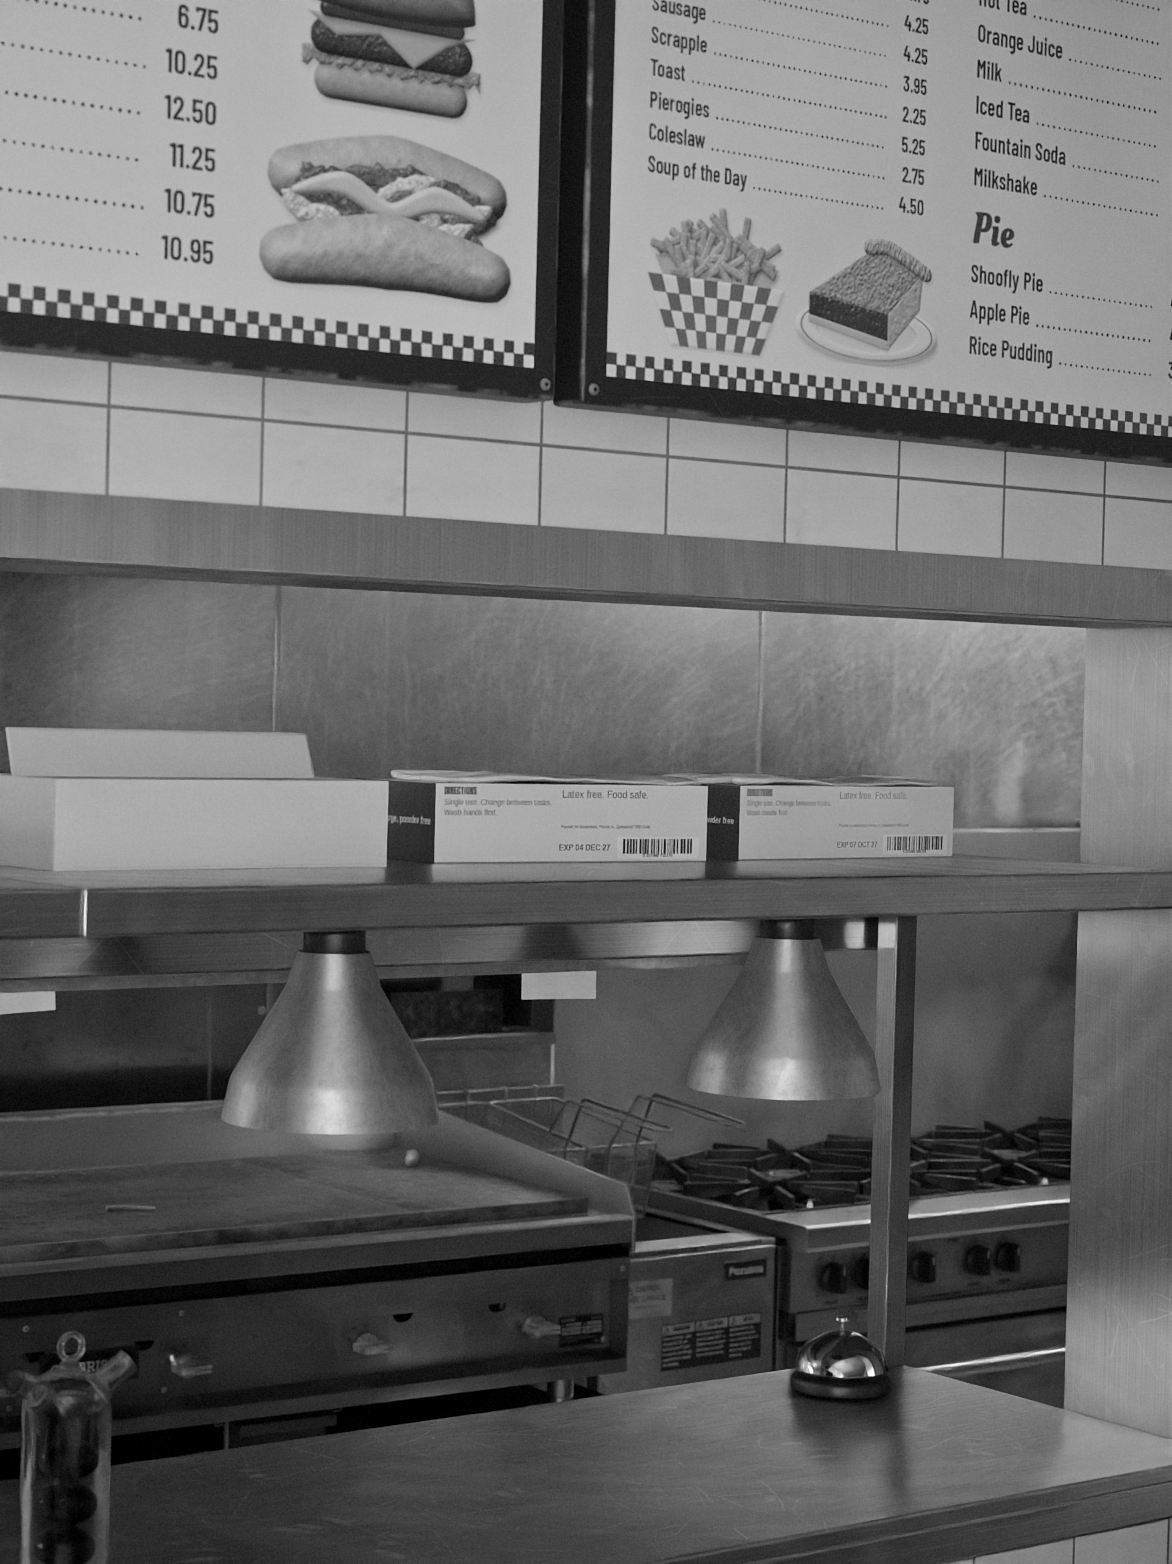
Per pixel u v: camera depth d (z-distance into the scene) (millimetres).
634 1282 4986
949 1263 5381
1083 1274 2519
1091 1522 2299
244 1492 2201
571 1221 4717
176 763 2176
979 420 2224
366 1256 4505
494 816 2269
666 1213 5382
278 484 1914
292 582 1998
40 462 1816
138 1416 4304
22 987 2215
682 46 2048
